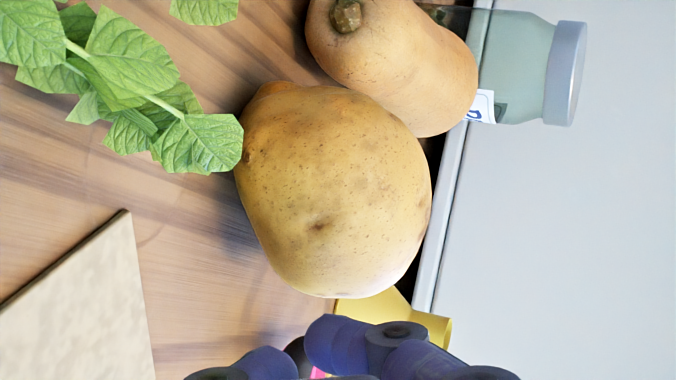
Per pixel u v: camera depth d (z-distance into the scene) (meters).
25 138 0.196
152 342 0.266
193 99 0.207
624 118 0.514
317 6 0.324
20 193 0.198
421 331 0.133
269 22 0.309
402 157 0.278
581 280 0.501
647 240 0.494
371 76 0.325
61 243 0.215
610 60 0.525
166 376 0.278
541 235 0.515
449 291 0.527
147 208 0.251
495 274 0.520
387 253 0.279
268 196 0.274
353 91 0.285
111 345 0.239
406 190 0.278
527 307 0.509
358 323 0.139
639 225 0.497
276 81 0.297
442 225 0.538
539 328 0.503
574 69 0.414
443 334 0.438
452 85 0.383
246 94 0.301
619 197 0.505
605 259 0.500
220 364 0.316
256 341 0.345
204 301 0.296
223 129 0.195
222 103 0.285
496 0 0.561
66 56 0.173
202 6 0.221
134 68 0.171
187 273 0.281
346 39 0.317
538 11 0.549
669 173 0.498
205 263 0.292
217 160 0.204
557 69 0.416
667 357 0.476
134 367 0.253
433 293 0.533
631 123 0.512
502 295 0.515
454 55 0.383
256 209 0.280
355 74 0.323
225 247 0.304
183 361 0.288
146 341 0.257
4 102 0.188
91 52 0.167
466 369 0.117
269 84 0.295
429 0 0.514
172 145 0.197
